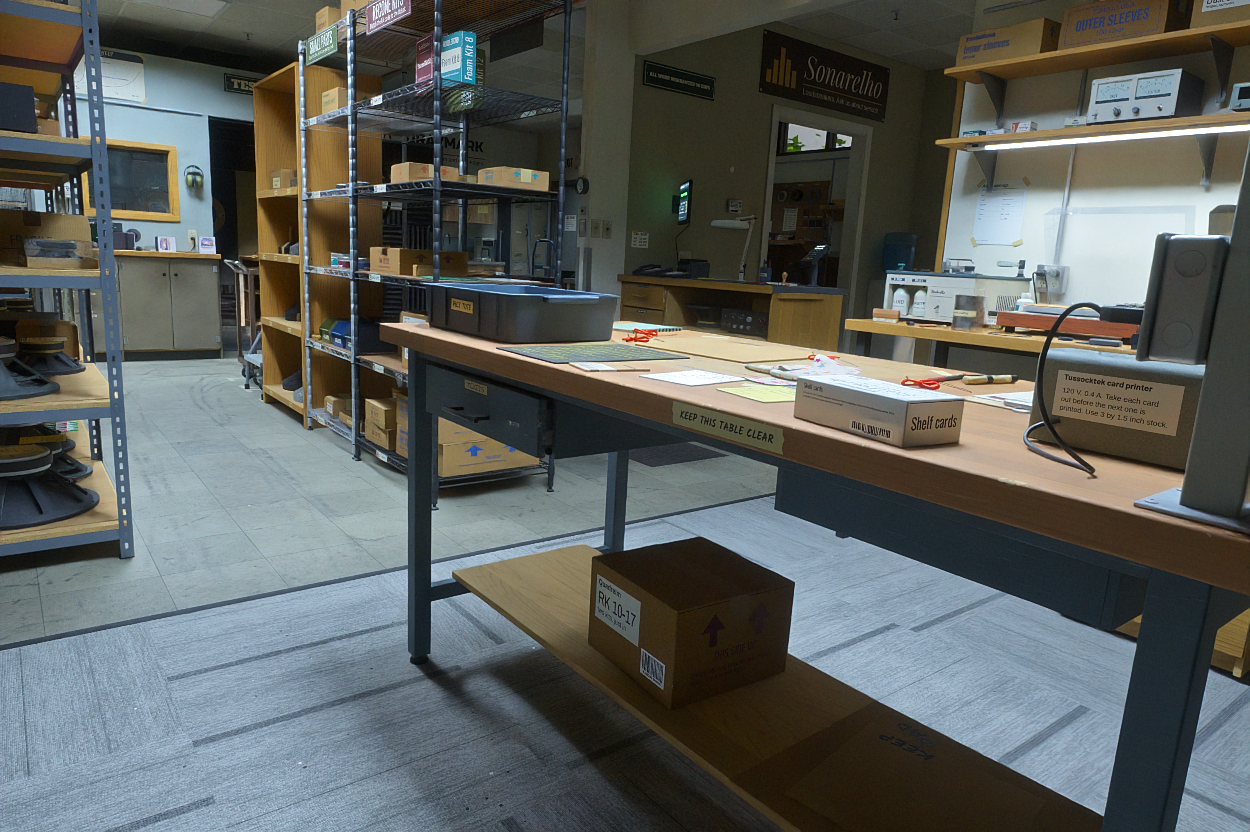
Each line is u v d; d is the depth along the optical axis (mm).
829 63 6075
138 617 2215
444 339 1638
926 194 6928
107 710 1777
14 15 2344
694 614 1485
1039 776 1717
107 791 1520
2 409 2345
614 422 1556
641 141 5163
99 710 1775
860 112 6392
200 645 2081
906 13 5375
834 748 1398
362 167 4480
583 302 1663
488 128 11207
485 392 1600
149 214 6856
